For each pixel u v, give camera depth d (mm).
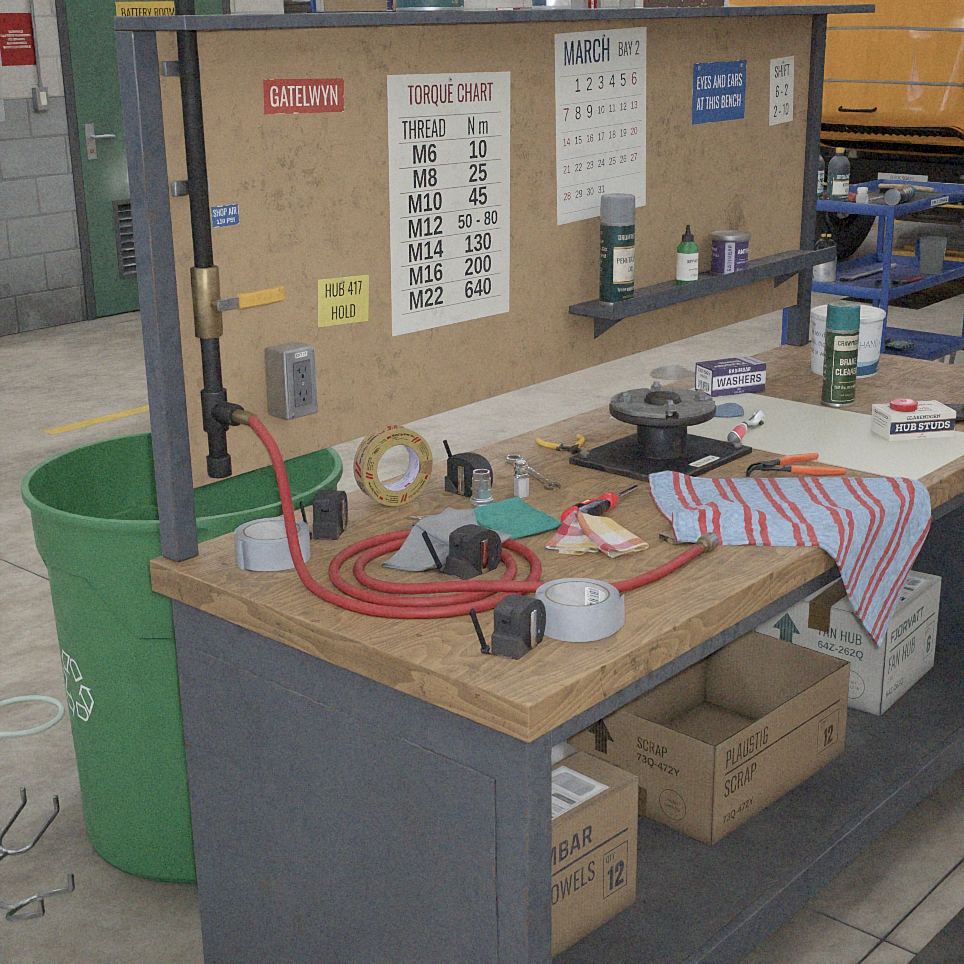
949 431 2692
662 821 2639
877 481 2437
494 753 1777
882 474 2488
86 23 7737
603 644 1847
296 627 1951
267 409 2233
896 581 2368
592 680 1779
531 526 2246
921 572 3211
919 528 2378
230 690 2125
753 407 2912
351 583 2056
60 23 7621
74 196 7902
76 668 2781
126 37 1916
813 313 3145
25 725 3505
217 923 2314
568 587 1931
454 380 2547
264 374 2214
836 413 2861
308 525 2289
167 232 2010
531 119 2563
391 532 2209
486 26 2430
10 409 6310
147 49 1928
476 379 2591
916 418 2670
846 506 2326
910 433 2678
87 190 7943
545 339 2717
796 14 2912
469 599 1974
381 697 1898
